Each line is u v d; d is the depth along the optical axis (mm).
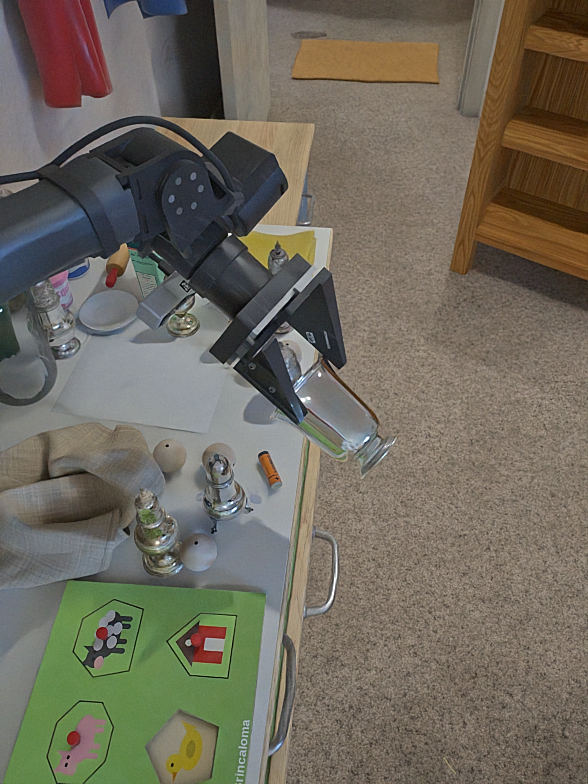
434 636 1402
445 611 1436
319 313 632
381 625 1419
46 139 1328
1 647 680
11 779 594
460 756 1257
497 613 1432
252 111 2390
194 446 839
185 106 2286
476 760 1252
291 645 753
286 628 933
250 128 1869
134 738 613
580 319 2014
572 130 1868
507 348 1941
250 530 761
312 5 3624
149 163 488
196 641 657
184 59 2234
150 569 724
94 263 1078
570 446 1712
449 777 1235
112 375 918
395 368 1897
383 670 1359
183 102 2259
